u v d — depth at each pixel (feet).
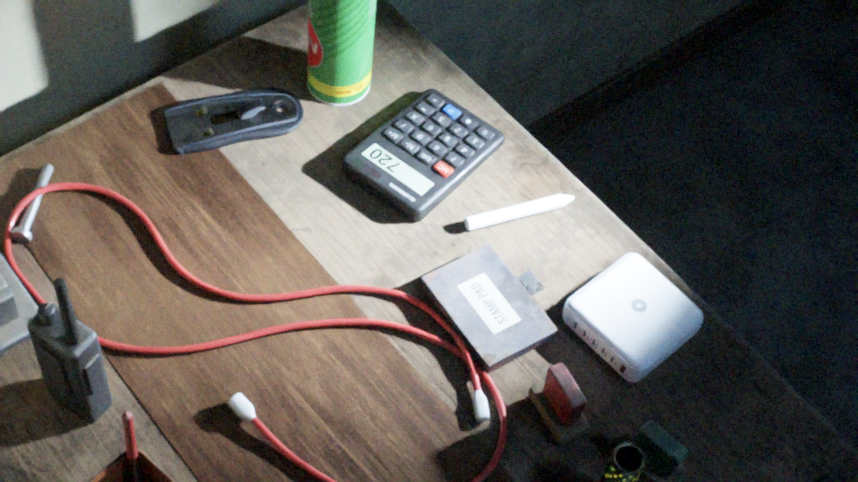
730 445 3.724
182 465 3.551
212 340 3.794
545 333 3.839
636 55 7.625
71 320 3.214
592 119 7.748
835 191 7.593
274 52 4.499
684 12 7.648
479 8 6.115
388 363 3.797
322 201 4.131
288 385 3.727
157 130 4.247
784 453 3.720
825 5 8.581
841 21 8.501
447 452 3.641
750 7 8.157
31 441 3.549
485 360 3.768
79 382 3.393
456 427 3.690
